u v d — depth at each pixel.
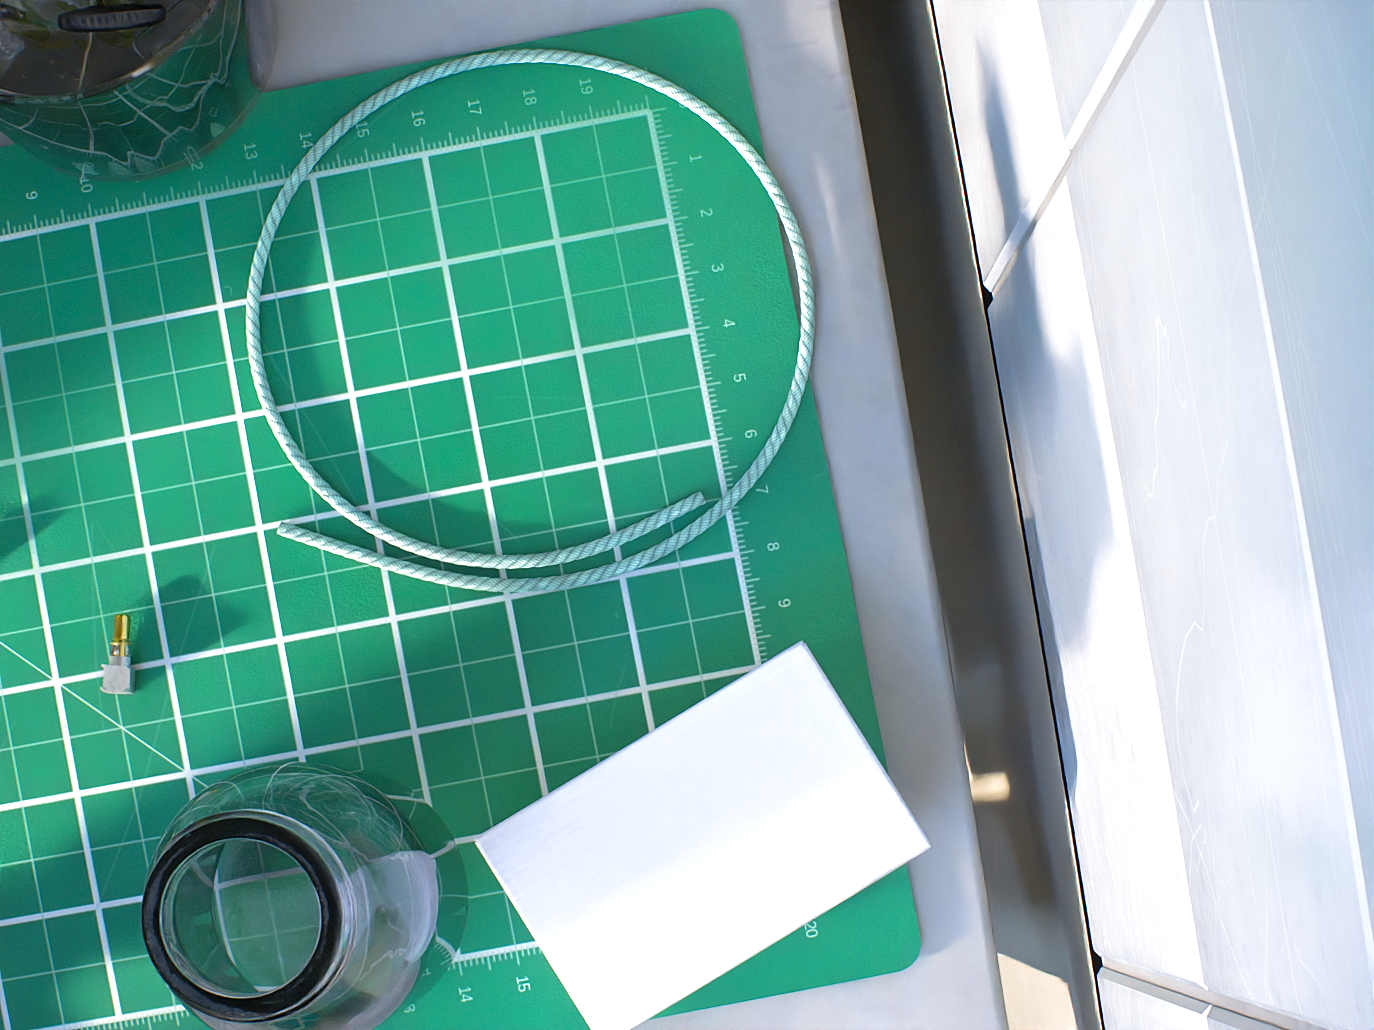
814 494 0.700
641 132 0.708
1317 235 0.363
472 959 0.690
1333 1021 0.426
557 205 0.706
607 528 0.699
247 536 0.699
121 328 0.704
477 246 0.705
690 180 0.707
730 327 0.703
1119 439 0.540
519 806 0.693
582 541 0.699
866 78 0.900
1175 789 0.538
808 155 0.710
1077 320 0.568
